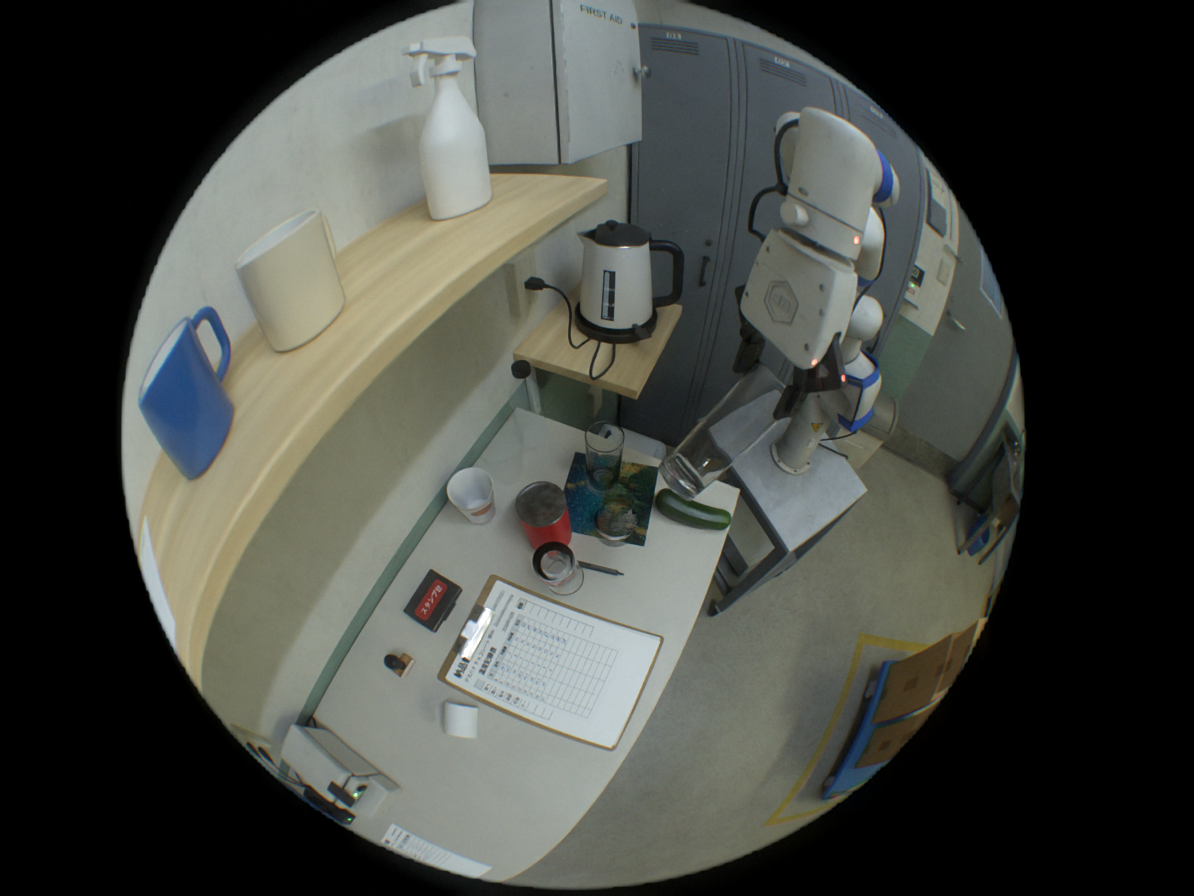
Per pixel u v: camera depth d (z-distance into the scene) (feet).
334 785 0.908
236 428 0.626
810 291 0.844
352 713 1.603
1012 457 2.641
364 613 1.998
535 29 0.846
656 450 4.097
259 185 0.658
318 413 0.652
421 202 1.368
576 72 1.119
